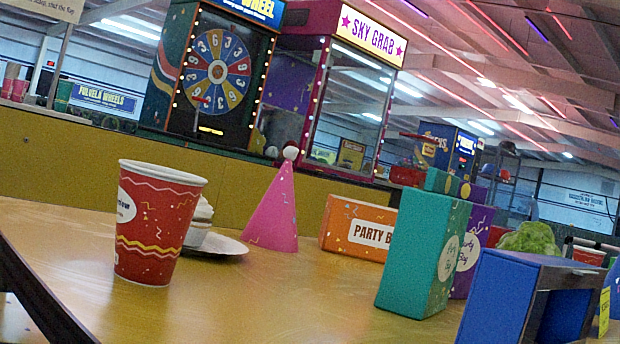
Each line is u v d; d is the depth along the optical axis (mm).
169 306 473
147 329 399
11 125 1036
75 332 359
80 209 814
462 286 837
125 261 513
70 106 3034
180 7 3145
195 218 743
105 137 1207
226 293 571
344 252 1049
